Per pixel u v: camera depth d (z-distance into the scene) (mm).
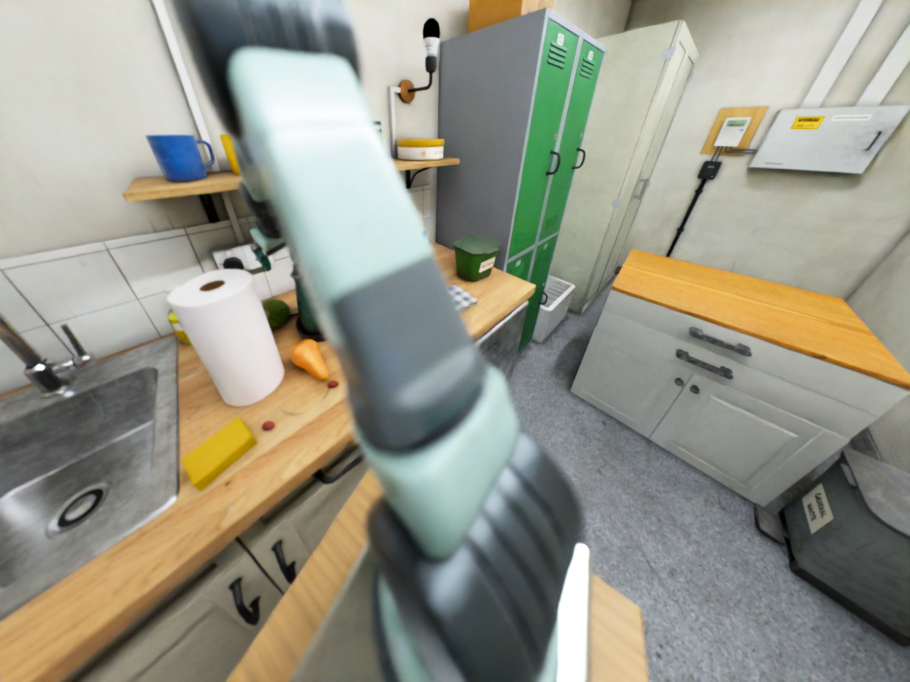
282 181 131
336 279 128
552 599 134
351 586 242
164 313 729
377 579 226
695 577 908
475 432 135
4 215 513
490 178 1057
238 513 401
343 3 160
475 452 133
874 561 763
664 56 1409
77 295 608
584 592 238
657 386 1215
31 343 585
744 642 792
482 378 150
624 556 953
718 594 874
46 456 576
